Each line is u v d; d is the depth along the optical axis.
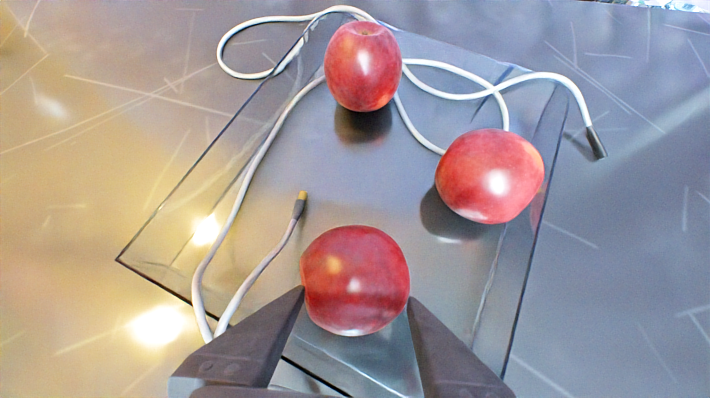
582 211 0.255
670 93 0.306
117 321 0.223
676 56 0.327
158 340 0.217
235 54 0.334
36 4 0.372
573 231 0.248
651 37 0.339
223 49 0.337
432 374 0.118
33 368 0.211
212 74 0.322
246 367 0.111
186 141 0.287
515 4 0.364
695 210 0.254
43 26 0.356
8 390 0.205
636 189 0.263
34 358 0.213
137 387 0.205
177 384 0.105
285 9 0.364
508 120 0.277
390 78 0.240
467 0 0.368
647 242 0.243
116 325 0.221
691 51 0.330
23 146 0.287
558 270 0.235
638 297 0.226
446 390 0.109
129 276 0.236
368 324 0.162
